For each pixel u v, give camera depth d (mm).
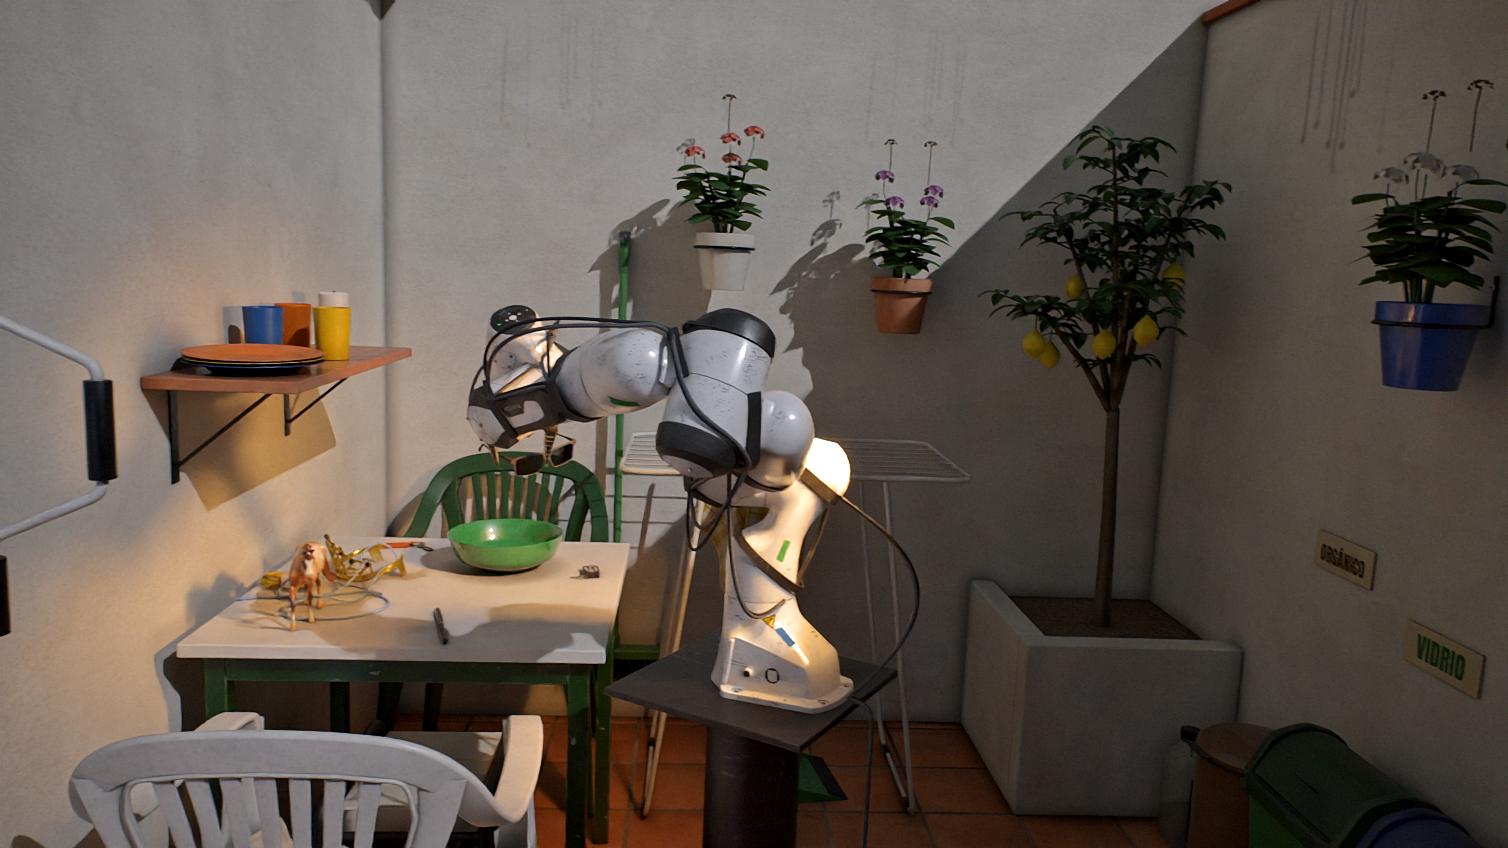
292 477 2354
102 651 1616
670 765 2940
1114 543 2962
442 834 1303
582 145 2980
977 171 3053
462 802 1309
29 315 1413
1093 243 3103
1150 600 3268
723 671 1616
